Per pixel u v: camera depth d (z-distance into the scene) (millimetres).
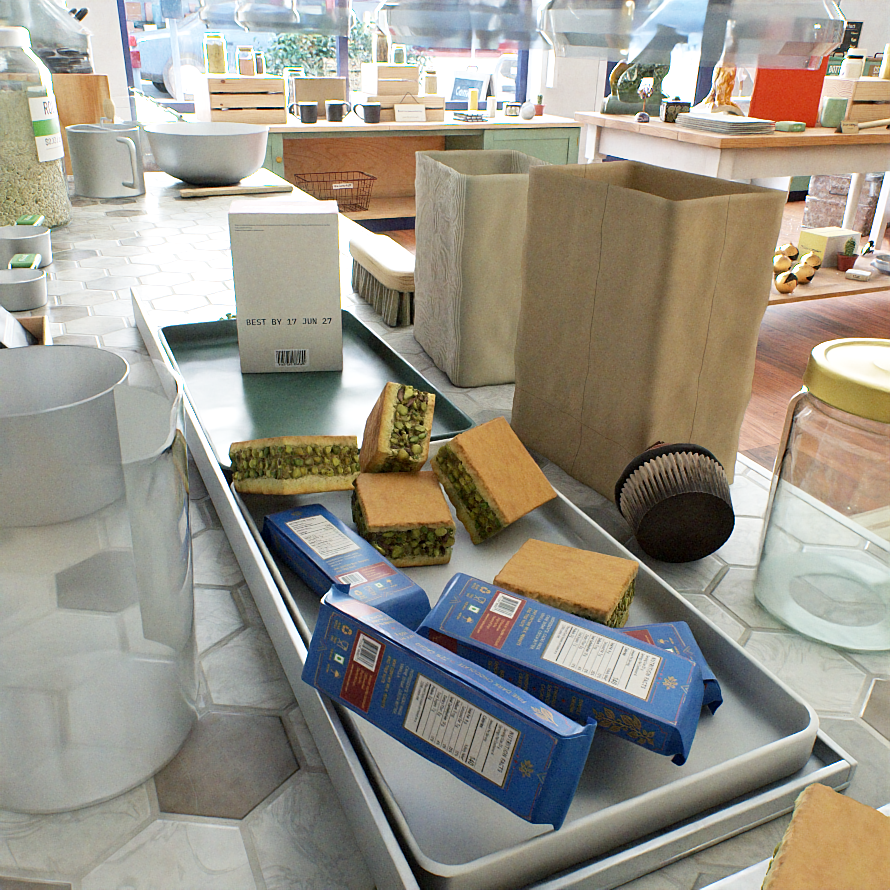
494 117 5131
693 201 460
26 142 1192
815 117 3003
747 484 578
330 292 693
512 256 680
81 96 1621
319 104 4745
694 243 473
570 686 323
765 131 2745
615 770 341
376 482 485
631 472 486
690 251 473
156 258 1074
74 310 875
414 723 304
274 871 305
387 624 321
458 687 293
